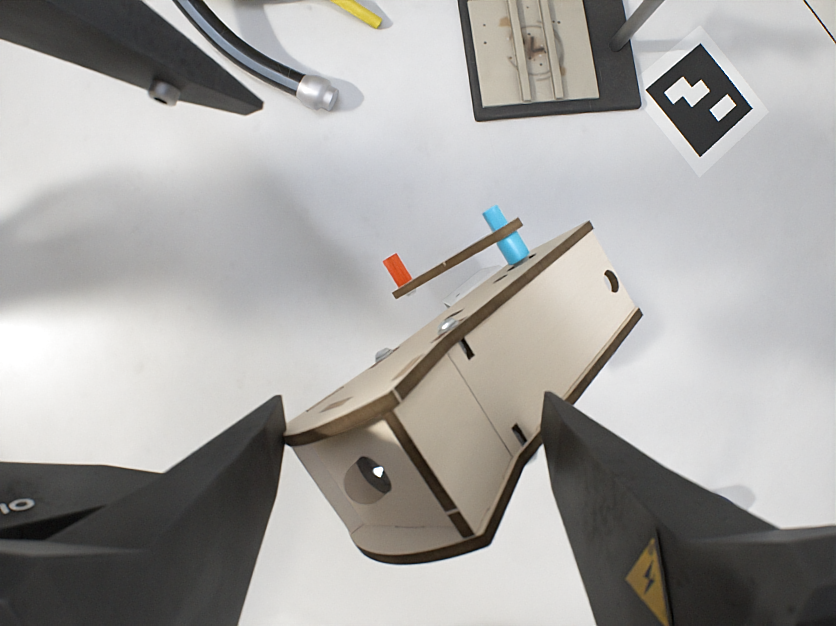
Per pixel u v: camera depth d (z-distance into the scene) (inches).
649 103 15.29
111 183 14.98
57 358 15.17
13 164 14.85
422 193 15.25
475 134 15.21
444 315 6.21
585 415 4.35
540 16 14.63
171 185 15.04
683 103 15.31
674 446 15.79
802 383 15.83
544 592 15.89
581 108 14.95
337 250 15.26
